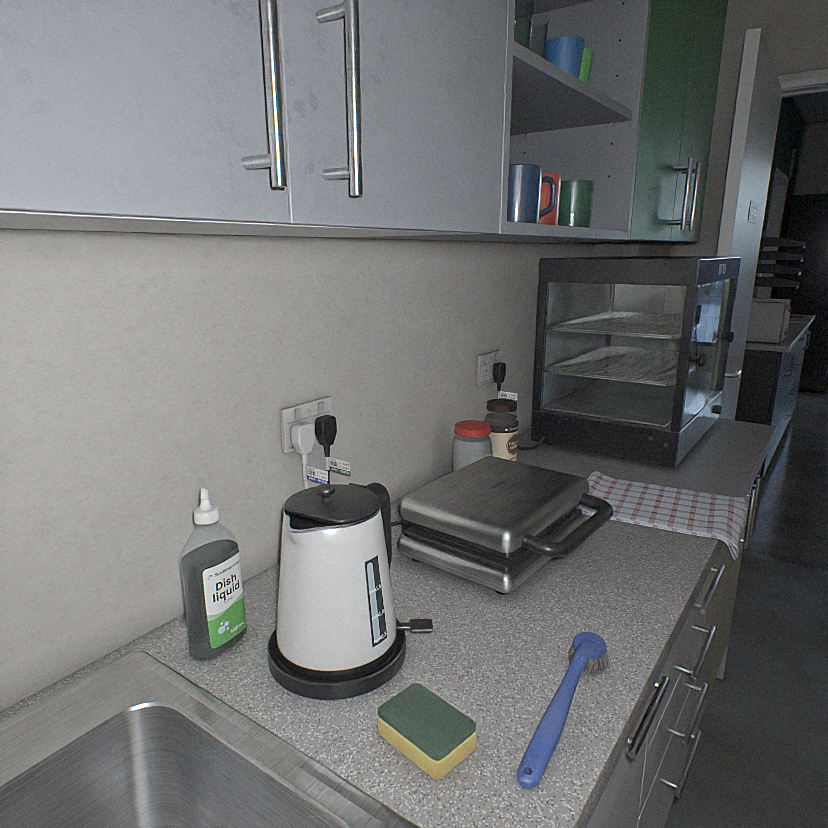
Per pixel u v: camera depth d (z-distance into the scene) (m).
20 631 0.724
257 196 0.513
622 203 1.308
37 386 0.698
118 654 0.817
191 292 0.840
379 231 0.732
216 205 0.482
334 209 0.588
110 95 0.405
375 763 0.642
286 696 0.738
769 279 4.968
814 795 1.672
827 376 6.257
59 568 0.750
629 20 1.227
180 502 0.876
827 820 1.600
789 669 2.169
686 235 1.739
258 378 0.959
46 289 0.690
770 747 1.830
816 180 6.487
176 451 0.858
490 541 0.921
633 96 1.252
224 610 0.804
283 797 0.621
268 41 0.451
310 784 0.614
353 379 1.146
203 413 0.885
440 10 0.675
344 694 0.730
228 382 0.913
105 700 0.730
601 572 1.020
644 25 1.214
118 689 0.748
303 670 0.741
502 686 0.754
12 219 0.464
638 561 1.056
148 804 0.743
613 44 1.253
